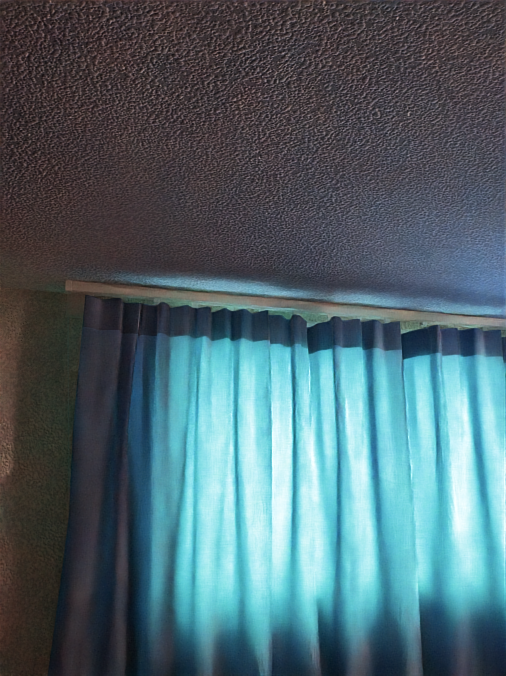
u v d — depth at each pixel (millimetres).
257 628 1145
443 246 1104
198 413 1226
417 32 617
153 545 1142
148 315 1263
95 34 617
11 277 1236
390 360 1370
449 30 614
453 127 767
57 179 880
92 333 1206
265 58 651
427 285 1288
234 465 1257
